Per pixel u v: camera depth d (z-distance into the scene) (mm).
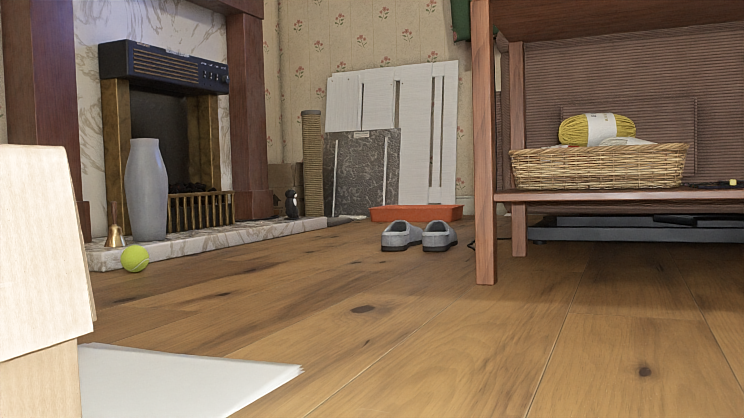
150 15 2072
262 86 2558
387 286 1166
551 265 1361
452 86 3045
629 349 709
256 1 2498
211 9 2372
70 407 390
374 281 1225
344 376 646
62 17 1638
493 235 1136
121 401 586
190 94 2244
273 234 2157
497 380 619
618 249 1594
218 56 2423
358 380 632
